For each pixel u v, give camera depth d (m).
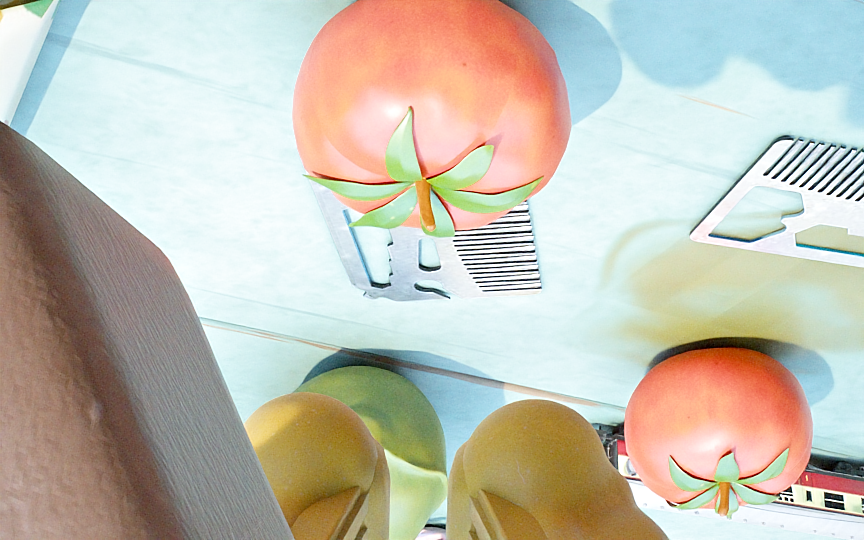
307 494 0.192
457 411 0.546
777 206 0.416
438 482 0.488
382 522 0.202
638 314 0.476
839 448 0.573
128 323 0.061
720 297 0.465
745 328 0.482
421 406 0.488
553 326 0.484
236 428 0.072
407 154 0.312
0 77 0.335
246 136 0.389
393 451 0.471
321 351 0.504
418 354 0.504
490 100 0.310
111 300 0.060
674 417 0.474
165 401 0.060
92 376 0.055
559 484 0.192
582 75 0.364
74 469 0.053
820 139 0.387
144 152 0.397
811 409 0.540
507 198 0.325
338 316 0.480
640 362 0.507
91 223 0.063
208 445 0.064
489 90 0.310
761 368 0.475
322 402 0.198
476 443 0.197
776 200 0.414
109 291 0.060
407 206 0.333
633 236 0.430
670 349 0.498
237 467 0.068
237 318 0.482
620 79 0.365
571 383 0.523
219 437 0.067
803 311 0.470
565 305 0.471
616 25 0.346
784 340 0.489
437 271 0.448
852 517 0.570
